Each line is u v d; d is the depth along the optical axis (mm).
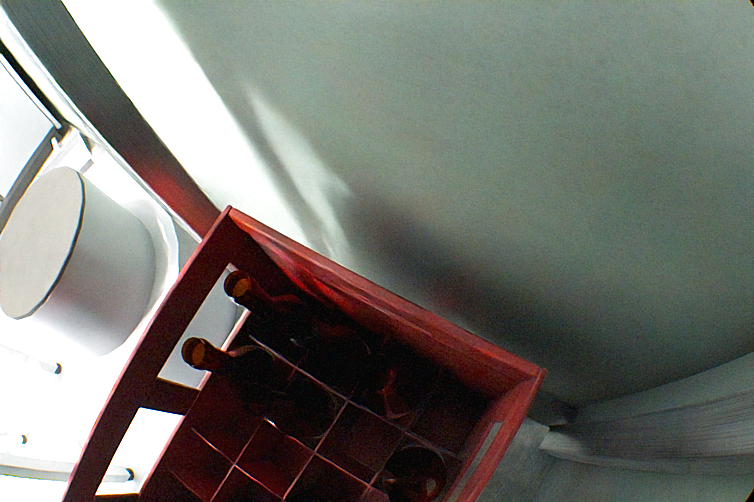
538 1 131
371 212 419
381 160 319
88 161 1162
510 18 148
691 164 144
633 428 243
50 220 491
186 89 396
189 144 569
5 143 1002
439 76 205
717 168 133
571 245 267
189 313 364
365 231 477
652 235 203
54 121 1188
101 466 301
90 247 499
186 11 260
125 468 698
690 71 109
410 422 415
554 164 212
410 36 190
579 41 136
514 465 476
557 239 272
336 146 338
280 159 429
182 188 370
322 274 343
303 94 293
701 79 107
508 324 479
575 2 121
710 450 128
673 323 257
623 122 156
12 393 690
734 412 124
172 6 261
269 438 478
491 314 483
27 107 1035
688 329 249
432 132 253
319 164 387
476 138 234
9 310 436
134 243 613
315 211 514
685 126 131
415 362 537
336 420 428
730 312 196
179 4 255
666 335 278
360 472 433
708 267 185
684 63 108
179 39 306
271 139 396
